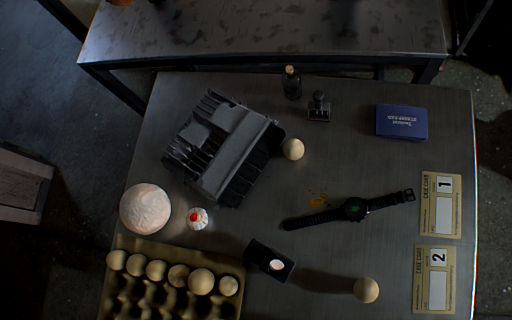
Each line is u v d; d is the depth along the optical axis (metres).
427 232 0.534
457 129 0.580
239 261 0.562
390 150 0.594
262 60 0.722
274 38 0.691
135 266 0.558
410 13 0.649
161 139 0.697
